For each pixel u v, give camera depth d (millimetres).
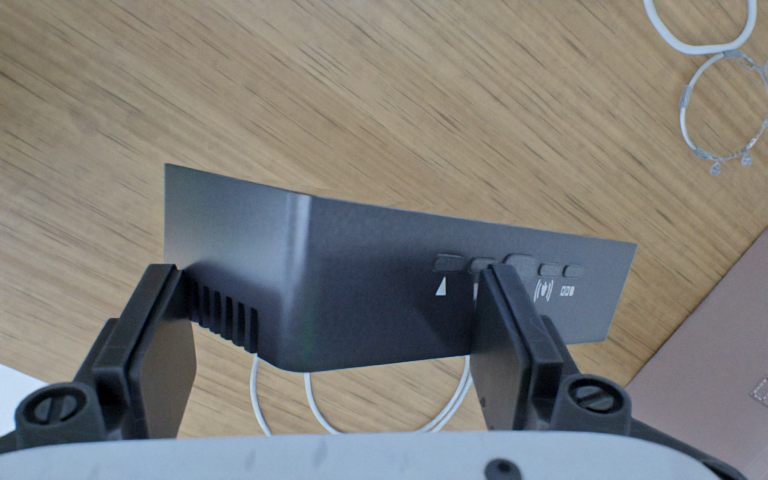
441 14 295
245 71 279
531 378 116
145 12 261
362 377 346
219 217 130
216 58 274
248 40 276
